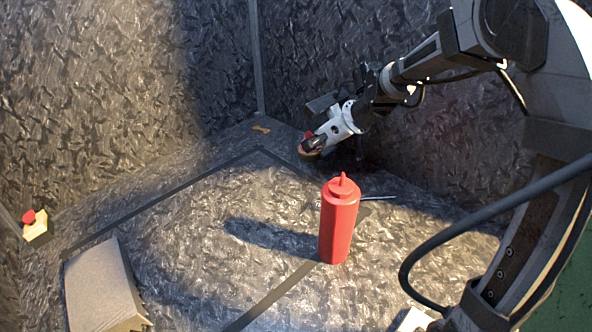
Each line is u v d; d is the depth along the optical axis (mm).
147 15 483
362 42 509
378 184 585
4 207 339
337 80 609
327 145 527
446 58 184
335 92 517
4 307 199
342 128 474
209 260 415
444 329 174
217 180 601
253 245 446
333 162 661
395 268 399
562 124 83
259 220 497
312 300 358
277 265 412
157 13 498
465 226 105
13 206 363
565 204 88
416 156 543
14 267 300
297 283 383
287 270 404
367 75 381
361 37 504
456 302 332
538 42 84
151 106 598
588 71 65
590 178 69
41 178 417
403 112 519
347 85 594
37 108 364
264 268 406
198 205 529
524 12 87
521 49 97
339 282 383
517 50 100
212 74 699
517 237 124
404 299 349
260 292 369
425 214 500
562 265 81
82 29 381
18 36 266
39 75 343
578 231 74
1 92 277
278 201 543
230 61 725
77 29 371
